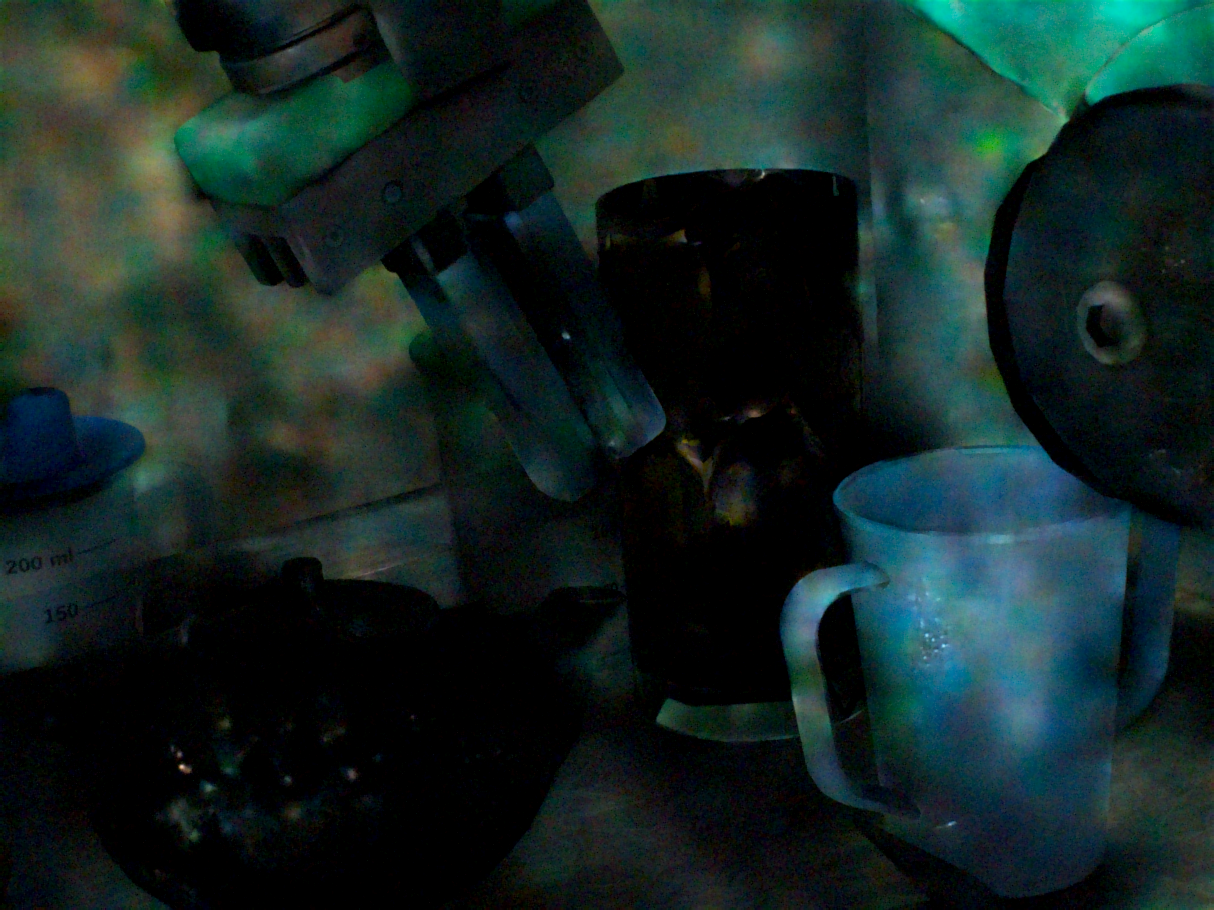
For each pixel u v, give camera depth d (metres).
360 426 1.098
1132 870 0.739
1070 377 0.321
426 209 0.562
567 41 0.573
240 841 0.676
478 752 0.692
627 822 0.792
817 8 1.193
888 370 1.245
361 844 0.676
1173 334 0.308
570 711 0.736
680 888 0.749
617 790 0.813
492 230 0.585
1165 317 0.308
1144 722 0.832
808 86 1.197
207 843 0.679
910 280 1.220
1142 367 0.312
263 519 1.080
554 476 0.595
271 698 0.685
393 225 0.559
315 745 0.677
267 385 1.071
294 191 0.548
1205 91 0.302
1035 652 0.702
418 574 1.008
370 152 0.555
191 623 0.725
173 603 0.970
